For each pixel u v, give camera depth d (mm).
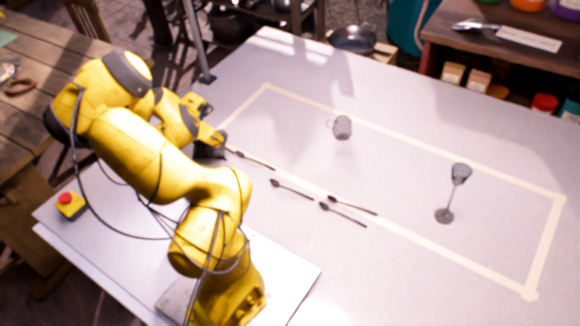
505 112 1502
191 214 811
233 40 3115
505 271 1100
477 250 1146
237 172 884
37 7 4037
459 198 1267
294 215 1270
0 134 1626
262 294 1067
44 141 1576
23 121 1659
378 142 1449
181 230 789
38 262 1876
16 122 1658
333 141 1468
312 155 1431
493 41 1572
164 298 1101
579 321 1000
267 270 1134
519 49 1526
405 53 3071
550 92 1940
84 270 1199
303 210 1280
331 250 1180
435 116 1515
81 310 1912
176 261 766
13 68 1922
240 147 1483
